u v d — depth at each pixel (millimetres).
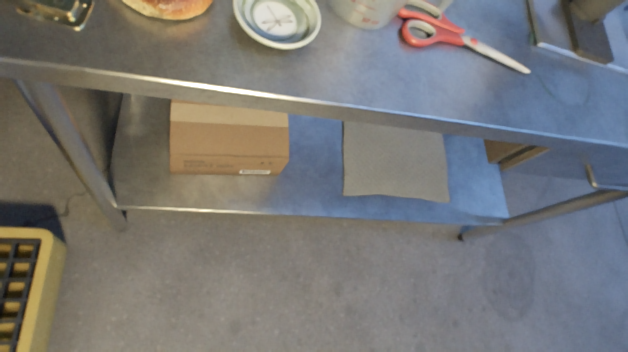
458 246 1480
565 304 1540
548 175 719
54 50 355
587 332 1525
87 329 1029
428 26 510
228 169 1004
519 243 1576
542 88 554
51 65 351
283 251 1264
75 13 372
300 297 1229
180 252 1167
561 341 1473
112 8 388
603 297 1613
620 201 1855
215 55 406
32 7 358
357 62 463
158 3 380
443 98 486
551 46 581
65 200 1121
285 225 1297
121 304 1073
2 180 1090
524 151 653
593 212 1772
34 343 890
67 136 549
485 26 564
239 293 1177
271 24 432
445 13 546
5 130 1137
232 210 1013
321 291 1256
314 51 449
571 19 608
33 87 430
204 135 925
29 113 1174
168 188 983
